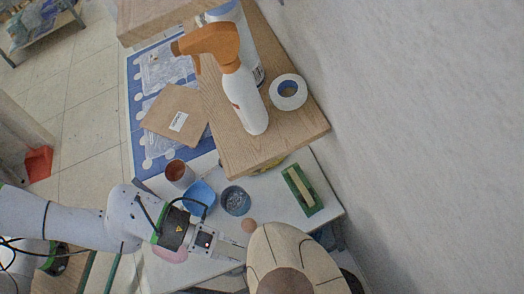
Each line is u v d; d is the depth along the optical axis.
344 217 0.923
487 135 0.148
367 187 0.460
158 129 1.048
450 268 0.255
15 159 1.878
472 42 0.137
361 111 0.342
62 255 0.620
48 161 1.871
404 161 0.276
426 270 0.332
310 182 0.890
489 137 0.147
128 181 1.761
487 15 0.121
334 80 0.397
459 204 0.201
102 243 0.581
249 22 0.741
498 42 0.120
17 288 0.542
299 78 0.577
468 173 0.178
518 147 0.127
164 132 1.036
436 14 0.156
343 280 0.480
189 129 1.033
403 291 0.522
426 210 0.266
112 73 2.484
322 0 0.317
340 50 0.328
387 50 0.227
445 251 0.254
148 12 0.269
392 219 0.394
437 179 0.223
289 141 0.514
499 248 0.164
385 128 0.292
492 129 0.143
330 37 0.342
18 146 1.834
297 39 0.506
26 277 0.618
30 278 0.635
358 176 0.489
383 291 0.815
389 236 0.450
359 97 0.330
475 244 0.194
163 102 1.131
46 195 1.715
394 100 0.248
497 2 0.113
